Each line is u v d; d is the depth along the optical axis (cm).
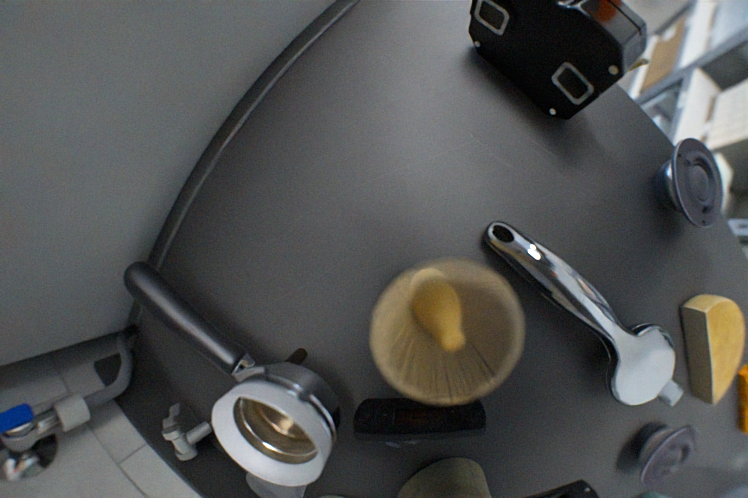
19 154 6.1
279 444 13.1
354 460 18.5
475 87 17.3
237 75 17.0
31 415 6.9
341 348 18.7
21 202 7.1
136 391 19.3
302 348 19.1
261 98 21.1
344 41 19.0
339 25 19.2
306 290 19.2
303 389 12.3
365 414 16.4
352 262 18.7
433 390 8.9
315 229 19.1
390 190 18.3
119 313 20.0
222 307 20.5
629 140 15.0
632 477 13.3
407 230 18.1
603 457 14.4
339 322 18.8
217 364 13.7
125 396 17.6
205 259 20.8
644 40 7.2
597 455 14.5
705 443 11.3
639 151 14.8
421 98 18.0
